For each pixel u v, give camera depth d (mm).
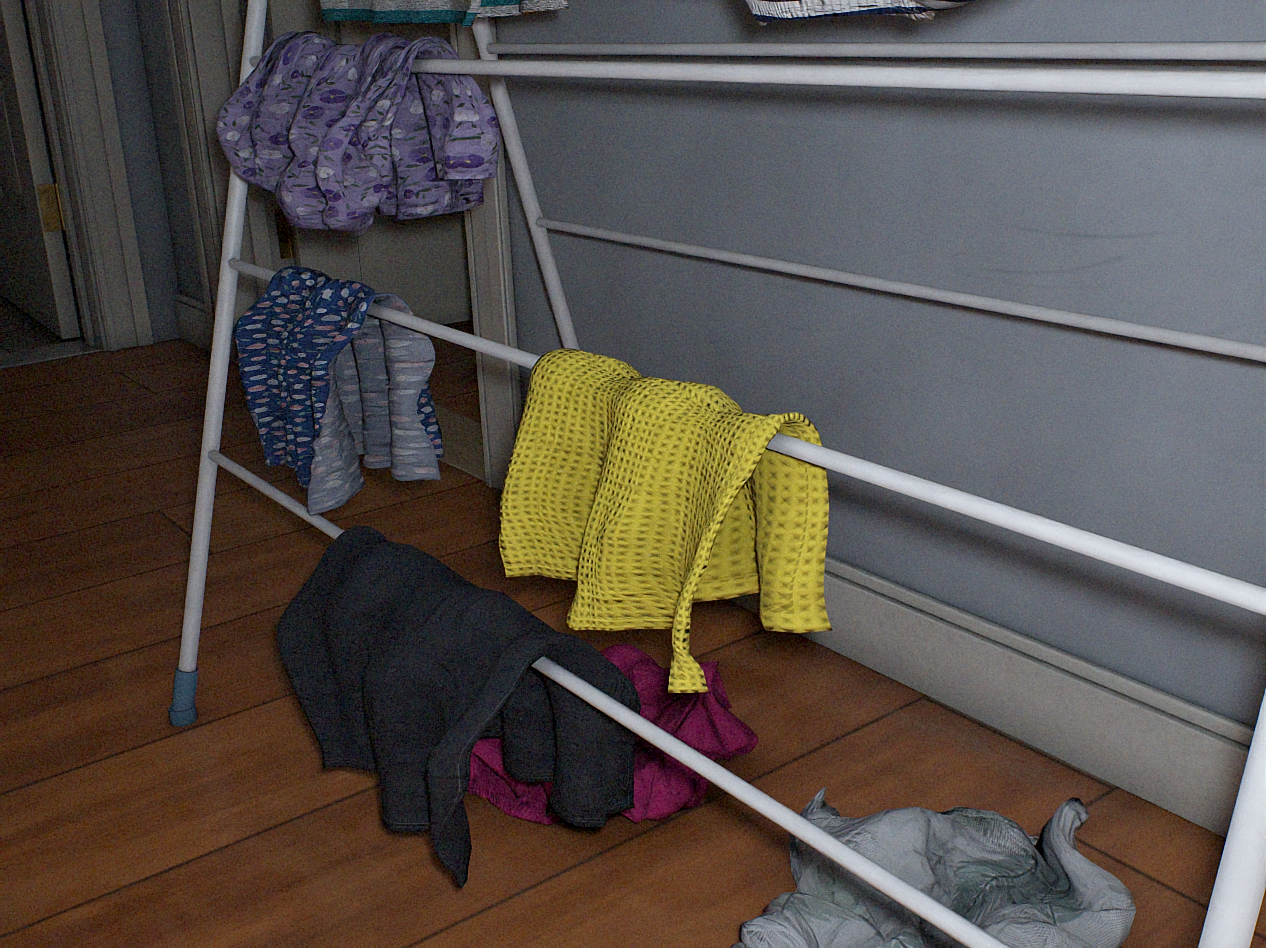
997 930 811
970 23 1005
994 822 924
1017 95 987
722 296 1309
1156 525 977
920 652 1183
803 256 1206
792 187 1197
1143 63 902
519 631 789
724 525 704
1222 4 850
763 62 1189
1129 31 905
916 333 1119
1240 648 945
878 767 1083
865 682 1217
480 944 896
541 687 865
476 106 896
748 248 1262
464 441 1928
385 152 871
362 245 2481
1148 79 469
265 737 1165
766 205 1229
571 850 992
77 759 1142
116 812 1063
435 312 2599
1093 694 1040
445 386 2229
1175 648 988
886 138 1096
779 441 608
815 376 1229
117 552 1585
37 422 2119
